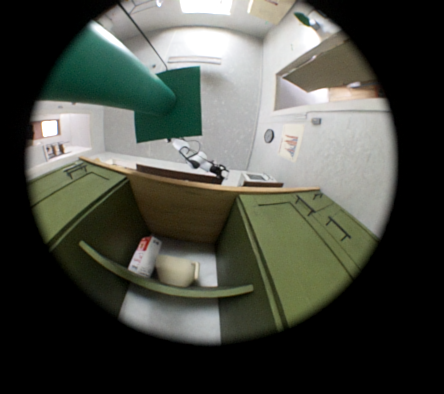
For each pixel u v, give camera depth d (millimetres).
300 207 300
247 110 1811
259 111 1813
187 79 288
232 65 1416
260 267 115
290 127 953
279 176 1131
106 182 257
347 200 208
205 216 445
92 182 220
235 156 2157
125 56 51
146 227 486
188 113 341
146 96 157
